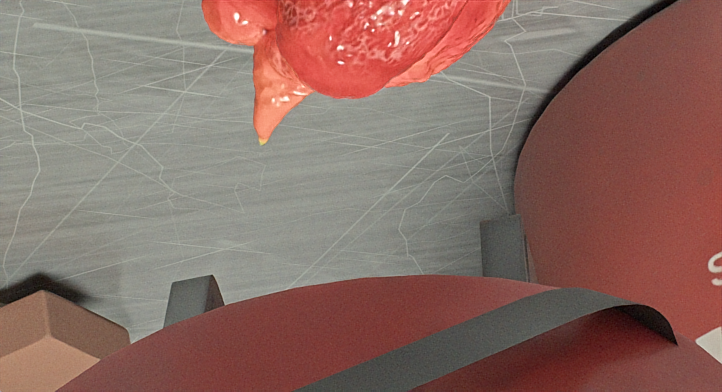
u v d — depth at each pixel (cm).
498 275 17.2
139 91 32.2
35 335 36.6
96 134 33.3
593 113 32.6
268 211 36.7
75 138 33.3
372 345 14.0
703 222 29.7
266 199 36.3
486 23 26.8
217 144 34.2
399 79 27.2
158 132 33.5
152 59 31.4
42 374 37.8
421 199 37.3
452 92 33.9
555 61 33.5
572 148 33.0
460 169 36.4
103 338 38.1
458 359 13.0
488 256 17.5
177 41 31.1
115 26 30.4
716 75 30.6
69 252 37.0
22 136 32.9
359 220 37.7
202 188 35.5
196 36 31.0
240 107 33.2
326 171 35.7
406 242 38.8
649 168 30.9
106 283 38.4
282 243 38.0
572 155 32.9
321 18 24.8
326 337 14.2
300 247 38.3
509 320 13.7
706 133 30.3
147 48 31.1
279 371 13.9
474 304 14.6
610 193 31.6
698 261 29.4
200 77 32.1
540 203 33.9
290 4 25.2
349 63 25.0
